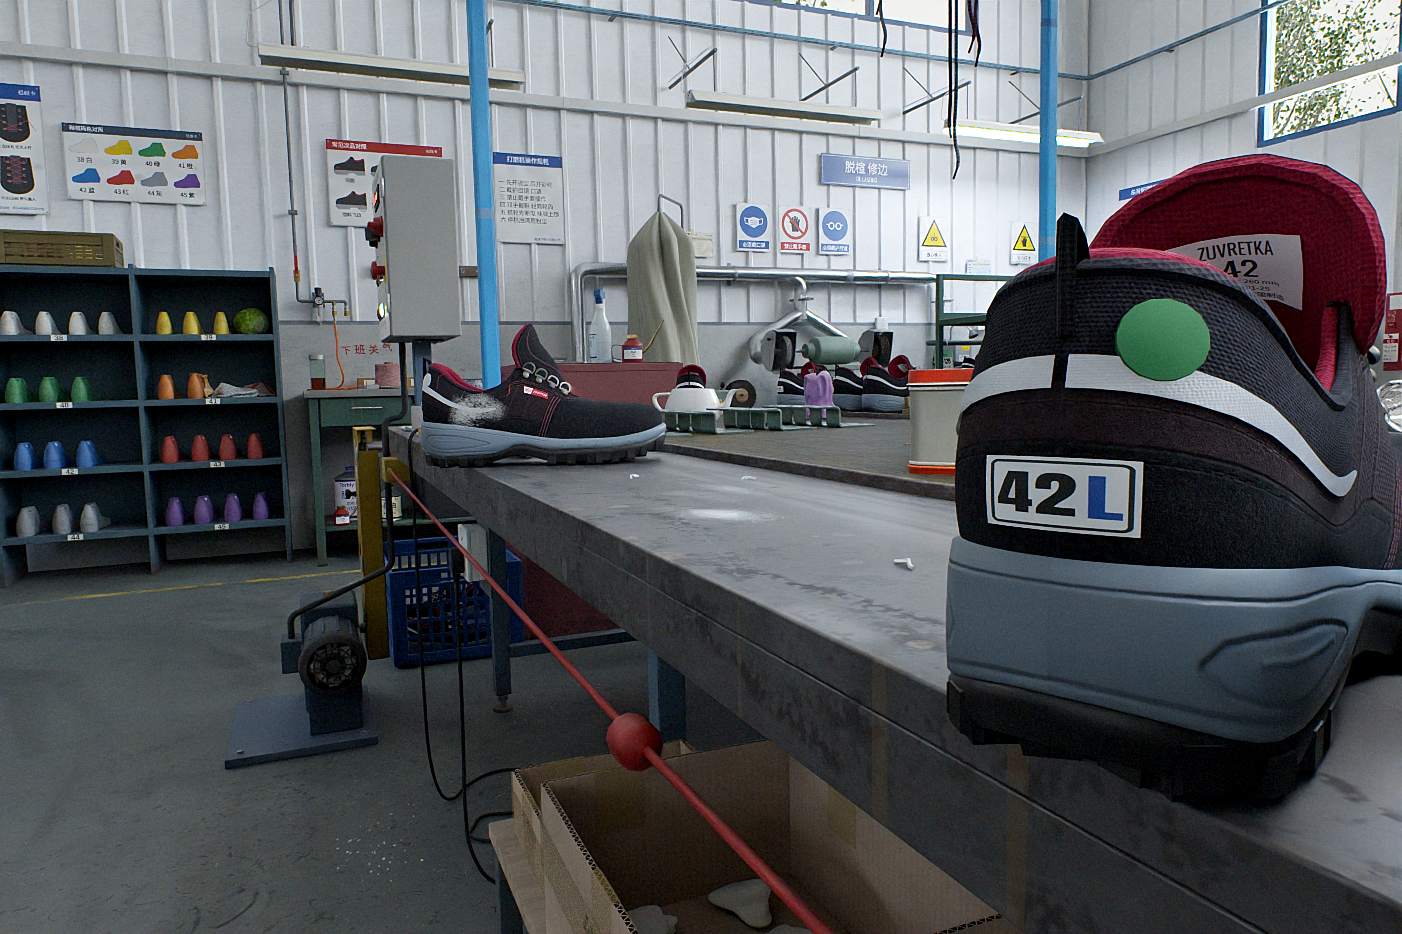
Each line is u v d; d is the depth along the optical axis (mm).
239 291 4686
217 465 4386
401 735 2243
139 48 4496
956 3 1136
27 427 4381
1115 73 6575
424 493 4634
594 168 5404
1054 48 1741
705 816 421
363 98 4902
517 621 2893
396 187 1929
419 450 1640
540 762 2063
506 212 5213
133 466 4253
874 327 6217
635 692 2515
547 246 5339
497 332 1378
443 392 1109
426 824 1782
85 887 1583
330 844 1713
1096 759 229
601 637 2480
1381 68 4919
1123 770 219
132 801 1914
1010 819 262
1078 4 6711
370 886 1565
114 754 2167
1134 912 223
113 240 4192
